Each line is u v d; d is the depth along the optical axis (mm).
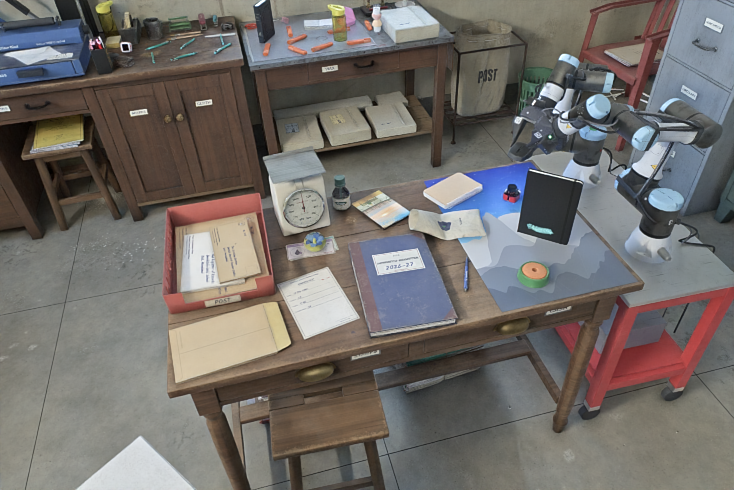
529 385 2124
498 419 2021
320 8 3105
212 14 2988
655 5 3379
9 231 2979
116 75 2484
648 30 3454
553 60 3679
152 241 2866
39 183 3066
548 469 1875
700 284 1648
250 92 3306
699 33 2523
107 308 2522
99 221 3012
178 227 1686
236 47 2671
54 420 2100
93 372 2258
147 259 2762
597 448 1924
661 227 1657
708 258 1729
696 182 2705
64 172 3124
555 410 2039
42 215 3074
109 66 2483
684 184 2782
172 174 2885
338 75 2774
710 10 2445
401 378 1965
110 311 2508
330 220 1706
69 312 2514
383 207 1727
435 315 1370
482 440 1963
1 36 2477
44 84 2439
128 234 2917
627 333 1693
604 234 1833
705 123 1517
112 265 2740
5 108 2480
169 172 2874
